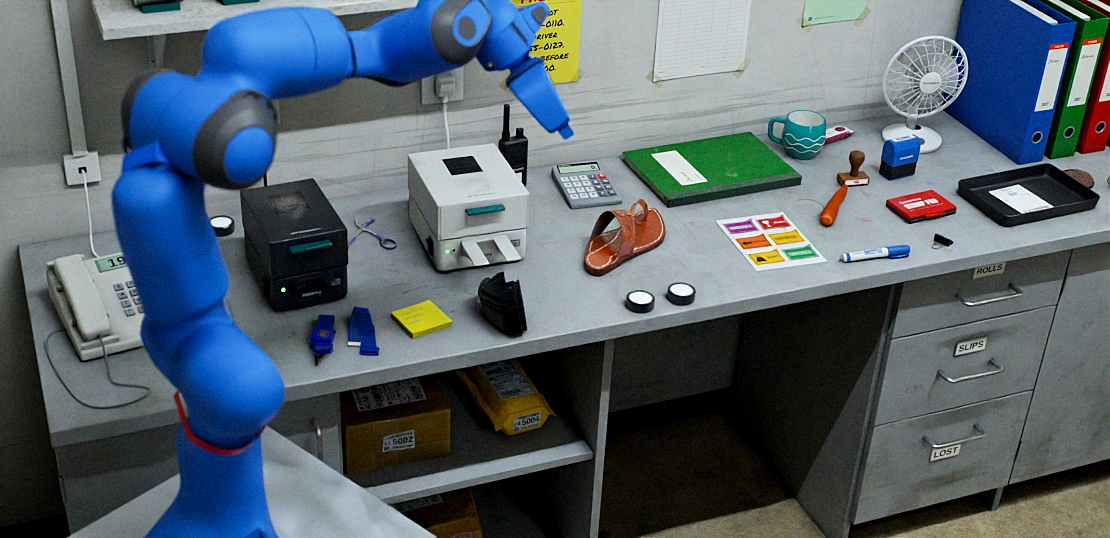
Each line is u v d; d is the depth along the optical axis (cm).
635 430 345.3
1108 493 332.3
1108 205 291.8
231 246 264.7
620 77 292.8
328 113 272.4
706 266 265.4
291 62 170.6
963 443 299.0
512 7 200.1
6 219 259.2
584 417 272.0
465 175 261.1
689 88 300.5
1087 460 325.6
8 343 271.9
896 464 300.9
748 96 307.3
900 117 323.5
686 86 300.0
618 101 295.6
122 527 206.9
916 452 301.3
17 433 282.6
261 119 164.8
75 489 227.6
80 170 258.5
